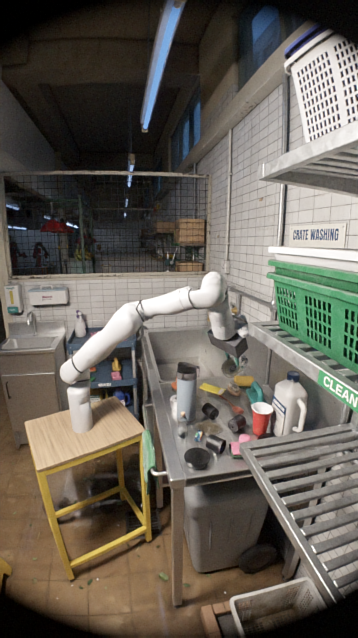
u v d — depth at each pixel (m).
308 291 0.528
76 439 1.174
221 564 1.246
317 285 0.476
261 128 1.384
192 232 2.401
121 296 2.299
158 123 4.183
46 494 1.034
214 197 2.186
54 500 1.684
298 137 1.095
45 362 1.969
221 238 2.082
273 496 0.627
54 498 1.700
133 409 2.286
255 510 1.139
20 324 2.189
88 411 1.216
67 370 1.118
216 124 1.817
